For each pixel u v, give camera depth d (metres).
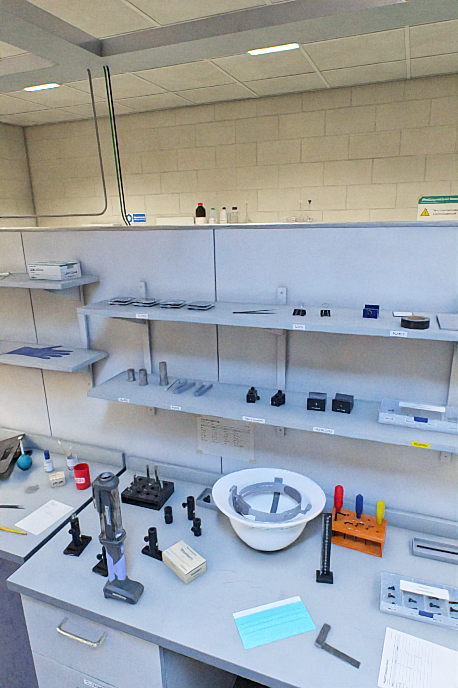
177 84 3.477
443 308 1.170
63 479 1.618
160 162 4.429
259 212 4.198
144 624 1.063
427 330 1.002
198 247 1.382
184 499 1.524
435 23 2.440
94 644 1.123
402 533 1.337
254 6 2.188
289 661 0.966
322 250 1.245
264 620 1.060
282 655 0.980
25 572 1.228
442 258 1.139
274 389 1.398
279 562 1.240
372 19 1.094
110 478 1.043
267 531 1.182
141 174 4.541
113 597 1.133
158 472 1.663
